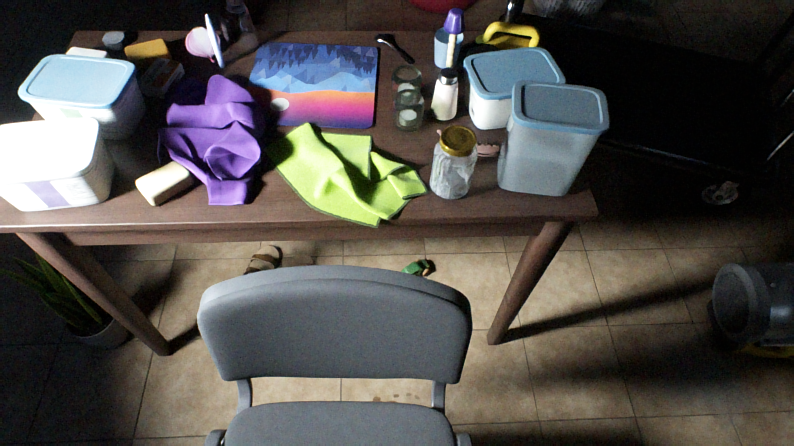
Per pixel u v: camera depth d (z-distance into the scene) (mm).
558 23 2115
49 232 976
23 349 1563
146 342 1462
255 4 2609
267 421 1020
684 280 1780
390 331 892
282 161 1000
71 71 977
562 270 1786
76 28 2450
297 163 998
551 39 2053
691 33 2596
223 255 1773
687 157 1712
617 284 1762
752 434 1495
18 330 1597
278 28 2503
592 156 2095
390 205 945
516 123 830
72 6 2547
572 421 1498
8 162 847
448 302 825
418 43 1225
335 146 1026
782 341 1428
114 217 914
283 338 907
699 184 1864
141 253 1767
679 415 1521
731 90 1912
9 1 2552
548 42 2041
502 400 1525
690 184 1905
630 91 1891
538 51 1060
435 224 1027
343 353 958
